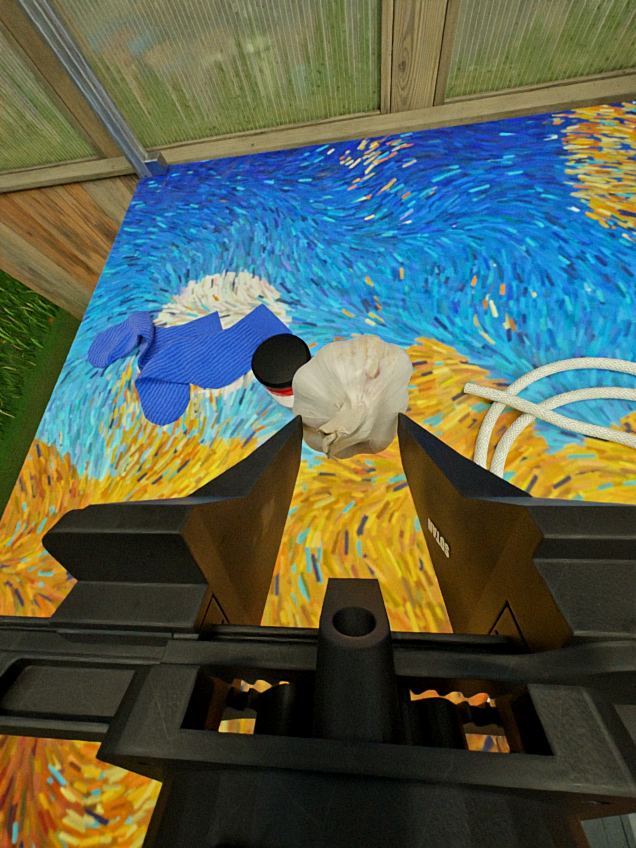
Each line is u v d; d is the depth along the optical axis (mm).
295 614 300
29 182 813
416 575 293
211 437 380
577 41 522
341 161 502
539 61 548
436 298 387
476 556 67
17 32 564
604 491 288
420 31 519
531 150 438
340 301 412
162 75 612
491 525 59
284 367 301
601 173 404
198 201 534
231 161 555
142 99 653
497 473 298
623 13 489
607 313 342
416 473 101
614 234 372
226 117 671
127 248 527
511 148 446
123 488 379
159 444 390
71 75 447
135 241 529
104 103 479
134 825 269
